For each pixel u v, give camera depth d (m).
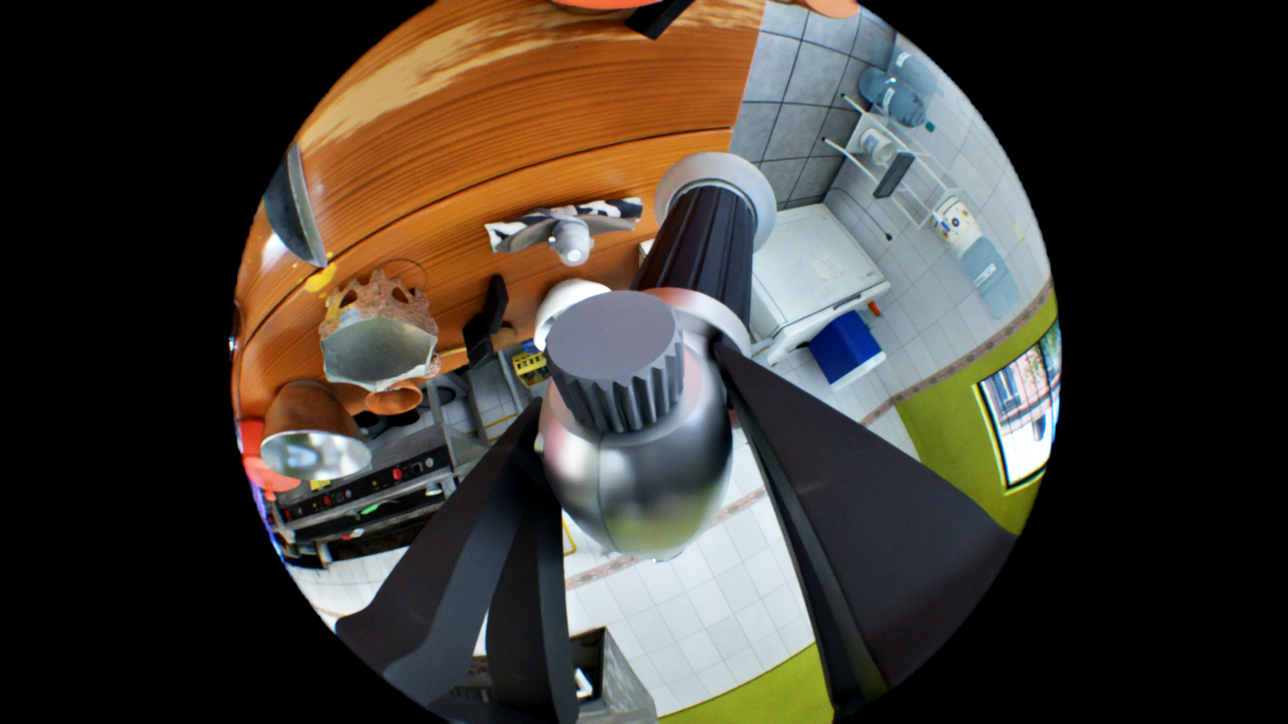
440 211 0.239
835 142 1.659
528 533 0.060
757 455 0.056
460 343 0.413
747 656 1.552
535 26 0.136
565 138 0.237
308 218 0.154
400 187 0.197
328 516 1.081
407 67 0.114
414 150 0.178
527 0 0.111
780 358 2.184
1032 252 0.721
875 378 2.384
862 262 1.976
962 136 0.883
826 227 2.079
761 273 1.857
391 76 0.112
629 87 0.214
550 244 0.282
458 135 0.189
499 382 2.219
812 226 2.067
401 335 0.259
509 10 0.114
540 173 0.257
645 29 0.143
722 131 0.292
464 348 0.413
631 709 0.976
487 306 0.355
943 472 1.875
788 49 0.963
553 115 0.213
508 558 0.059
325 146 0.118
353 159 0.148
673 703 1.385
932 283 1.631
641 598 1.723
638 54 0.187
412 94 0.137
